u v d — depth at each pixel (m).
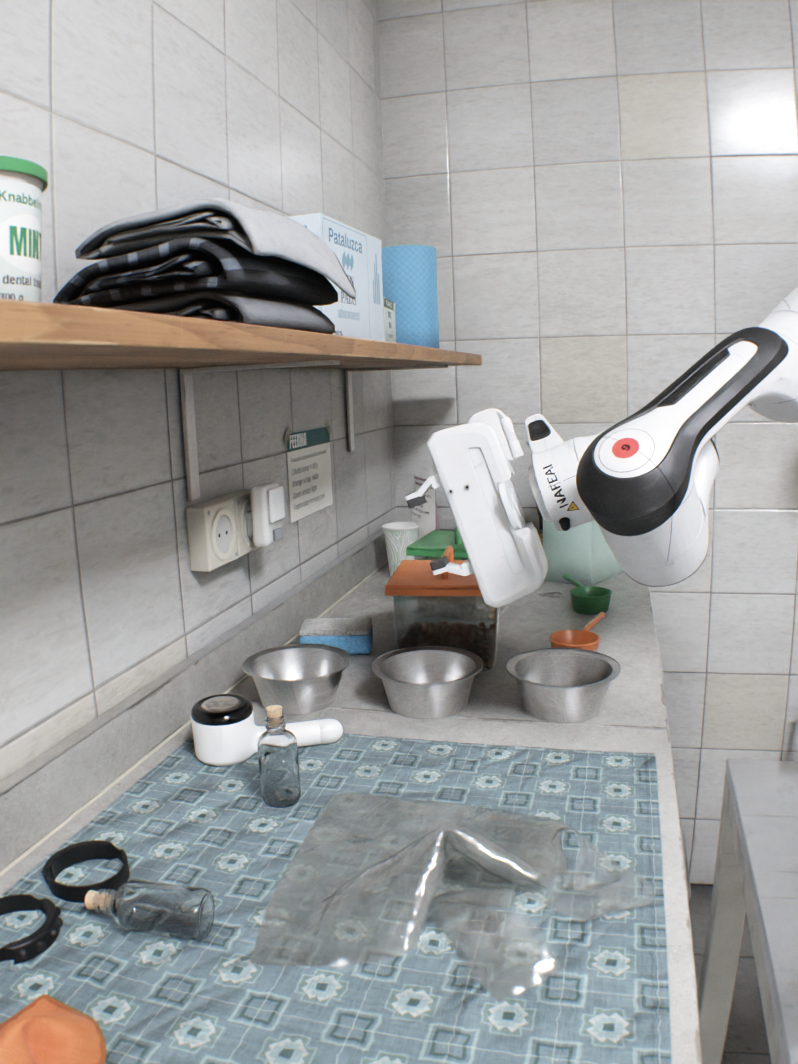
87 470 0.822
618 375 1.812
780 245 1.666
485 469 0.850
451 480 0.859
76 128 0.775
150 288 0.674
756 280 1.693
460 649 1.071
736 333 0.736
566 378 1.845
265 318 0.707
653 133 1.697
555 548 1.587
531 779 0.813
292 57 1.318
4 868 0.658
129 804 0.782
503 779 0.817
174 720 0.955
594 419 1.844
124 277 0.678
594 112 1.723
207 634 1.079
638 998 0.492
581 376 1.835
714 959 0.841
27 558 0.732
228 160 1.108
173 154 0.963
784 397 0.727
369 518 1.793
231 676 1.104
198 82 1.012
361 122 1.701
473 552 0.864
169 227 0.666
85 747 0.783
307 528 1.434
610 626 1.310
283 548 1.330
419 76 1.812
